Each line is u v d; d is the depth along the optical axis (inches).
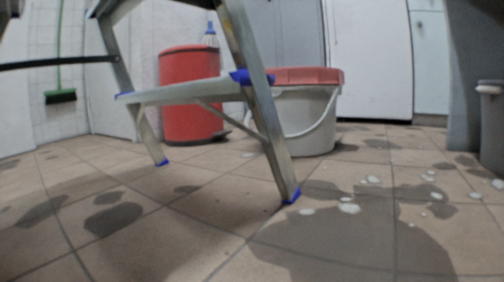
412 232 10.11
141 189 18.10
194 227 12.66
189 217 13.93
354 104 46.64
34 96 38.74
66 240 9.47
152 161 26.64
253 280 8.41
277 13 52.02
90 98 52.04
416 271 7.27
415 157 22.43
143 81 35.11
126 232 11.50
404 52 38.43
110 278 7.51
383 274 7.70
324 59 49.21
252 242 11.22
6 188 14.60
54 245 8.64
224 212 14.52
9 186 15.28
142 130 22.10
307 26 49.15
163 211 14.47
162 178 20.84
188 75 31.77
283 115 25.24
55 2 37.86
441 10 31.73
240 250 10.64
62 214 12.26
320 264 9.12
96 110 50.34
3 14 7.24
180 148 33.02
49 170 22.19
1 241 6.84
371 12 39.71
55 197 14.81
